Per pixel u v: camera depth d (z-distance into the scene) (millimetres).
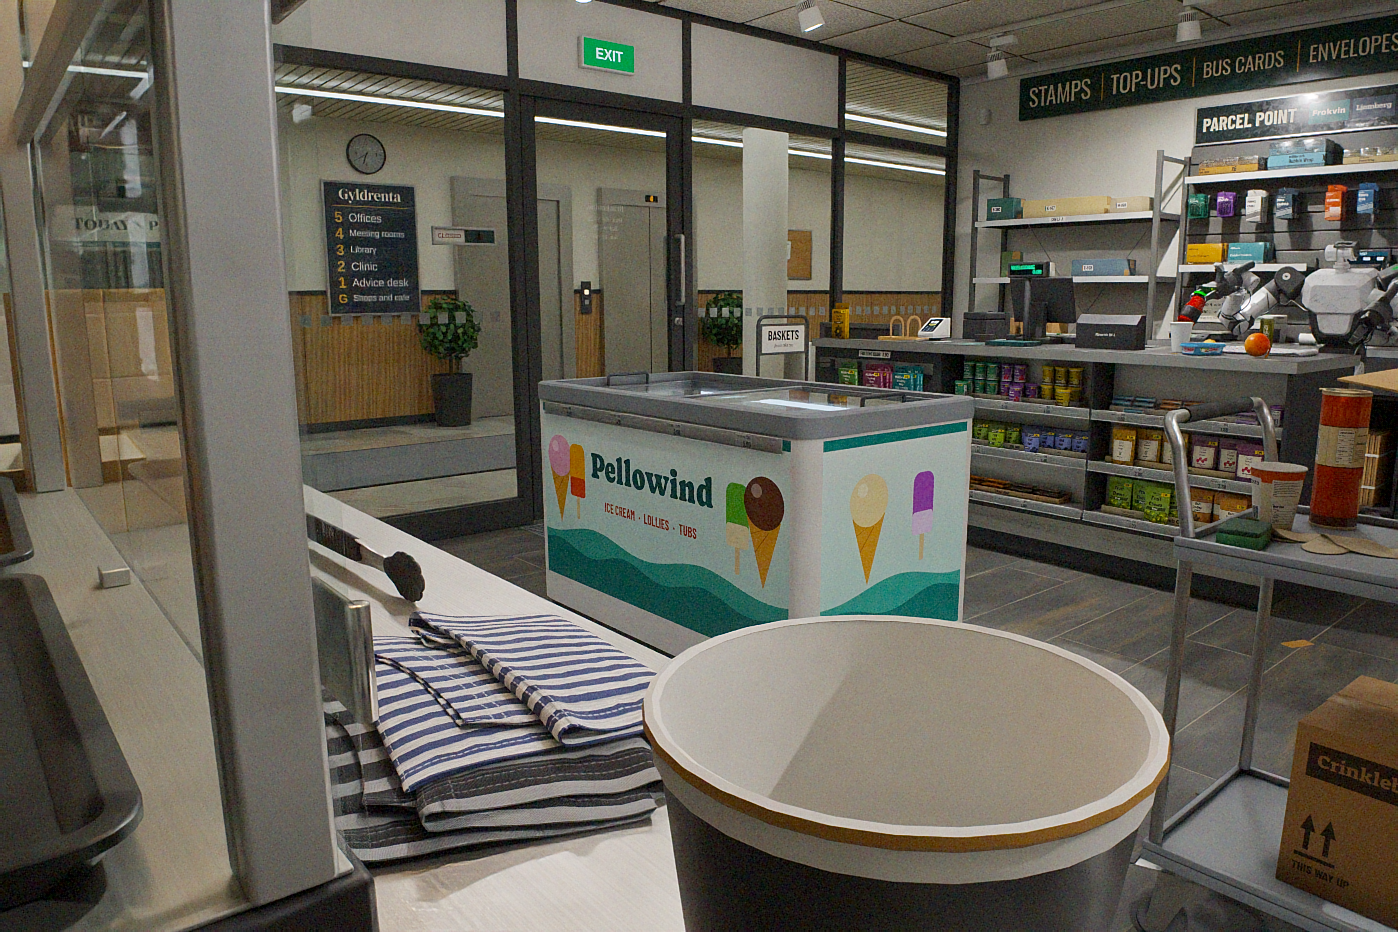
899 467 2497
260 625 191
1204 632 3199
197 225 174
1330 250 3842
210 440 180
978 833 123
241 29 173
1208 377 3591
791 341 5578
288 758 199
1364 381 1311
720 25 5120
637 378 3451
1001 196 6366
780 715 204
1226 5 4721
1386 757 1344
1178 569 1500
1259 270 4995
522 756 340
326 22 3850
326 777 205
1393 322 4650
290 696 197
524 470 4738
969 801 201
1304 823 1447
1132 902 1654
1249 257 5039
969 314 4715
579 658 415
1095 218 5471
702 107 5122
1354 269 3867
